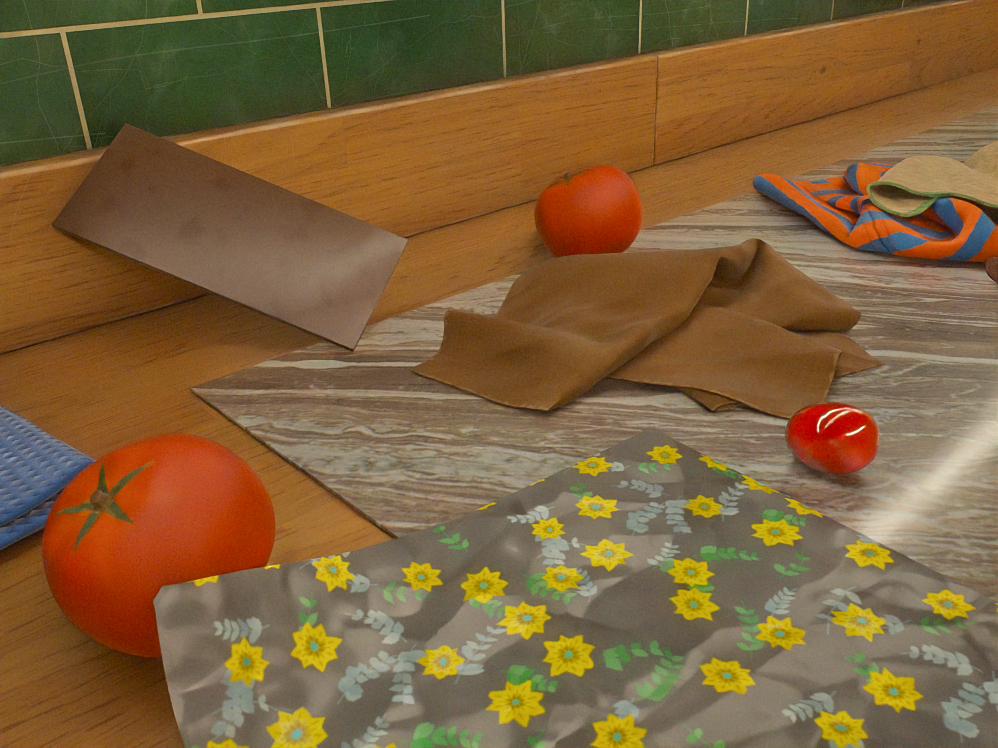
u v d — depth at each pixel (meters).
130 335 0.487
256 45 0.530
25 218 0.456
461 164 0.634
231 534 0.251
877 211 0.555
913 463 0.343
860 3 0.956
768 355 0.409
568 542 0.305
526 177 0.680
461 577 0.291
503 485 0.340
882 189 0.596
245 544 0.256
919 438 0.359
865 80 0.972
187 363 0.452
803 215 0.618
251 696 0.240
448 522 0.316
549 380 0.397
